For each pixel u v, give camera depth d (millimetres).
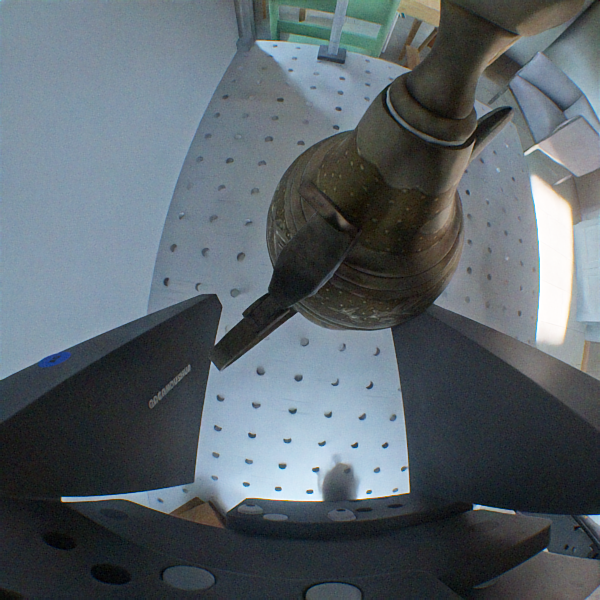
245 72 333
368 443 324
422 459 55
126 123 171
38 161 92
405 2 398
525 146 1189
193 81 252
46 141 91
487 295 340
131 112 170
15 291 99
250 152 328
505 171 353
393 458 325
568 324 1160
